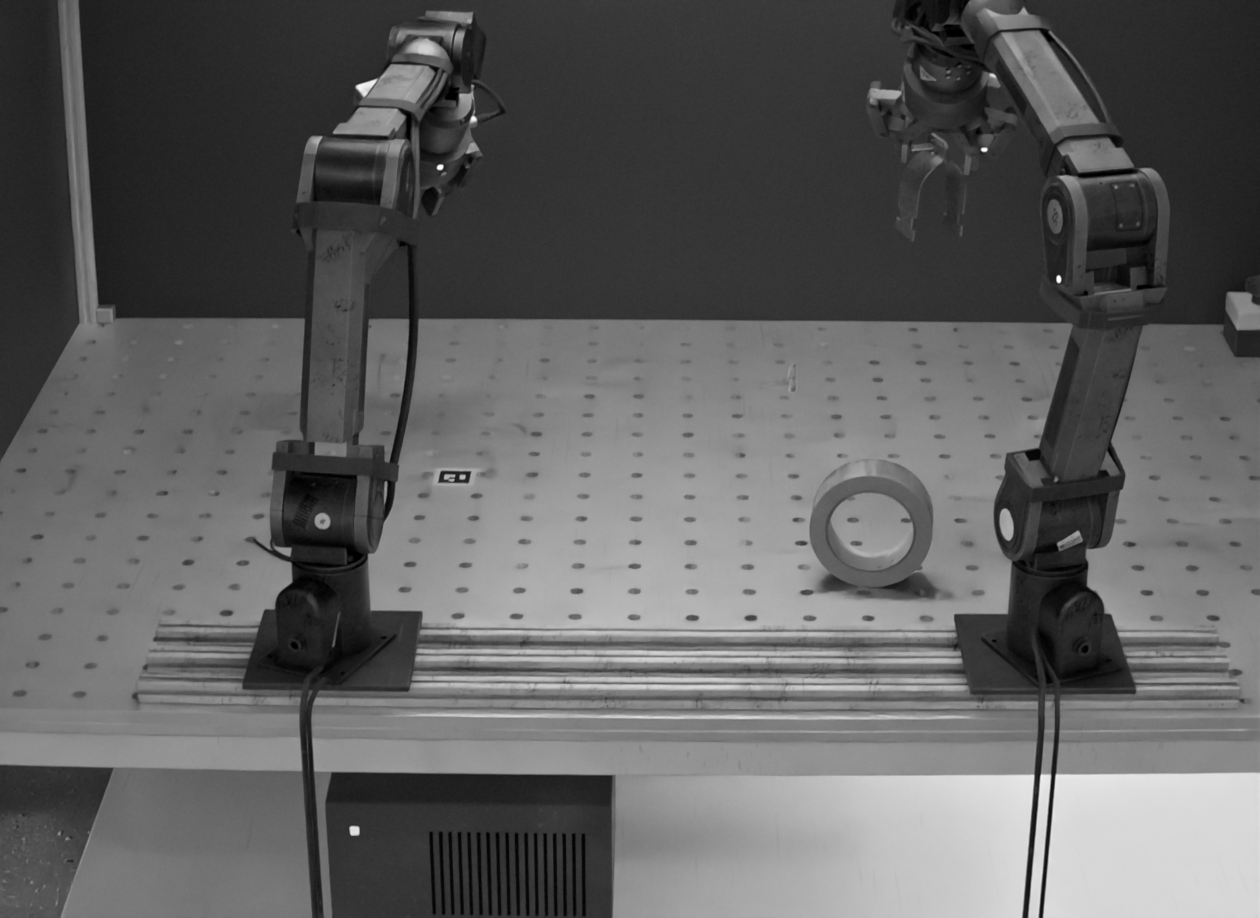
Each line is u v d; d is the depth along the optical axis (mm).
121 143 2930
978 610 2339
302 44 2887
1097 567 2421
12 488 2568
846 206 2961
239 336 2959
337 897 2789
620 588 2377
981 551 2452
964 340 2962
